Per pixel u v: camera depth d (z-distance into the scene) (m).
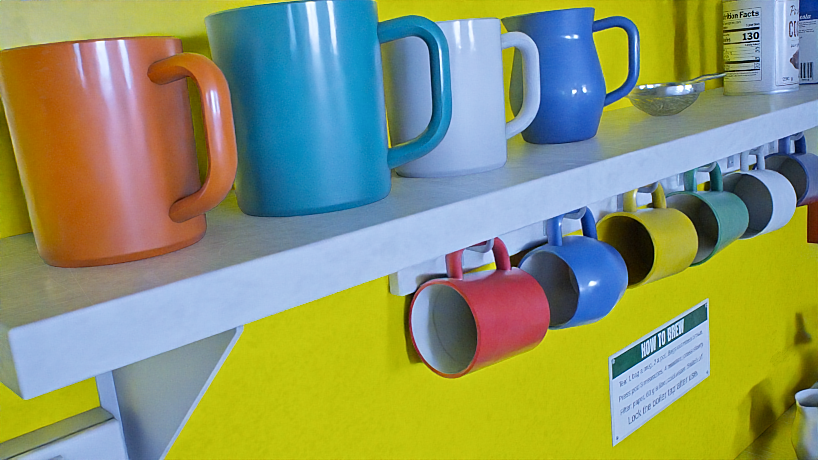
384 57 0.490
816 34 0.891
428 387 0.685
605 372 0.886
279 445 0.578
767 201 1.029
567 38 0.575
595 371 0.871
